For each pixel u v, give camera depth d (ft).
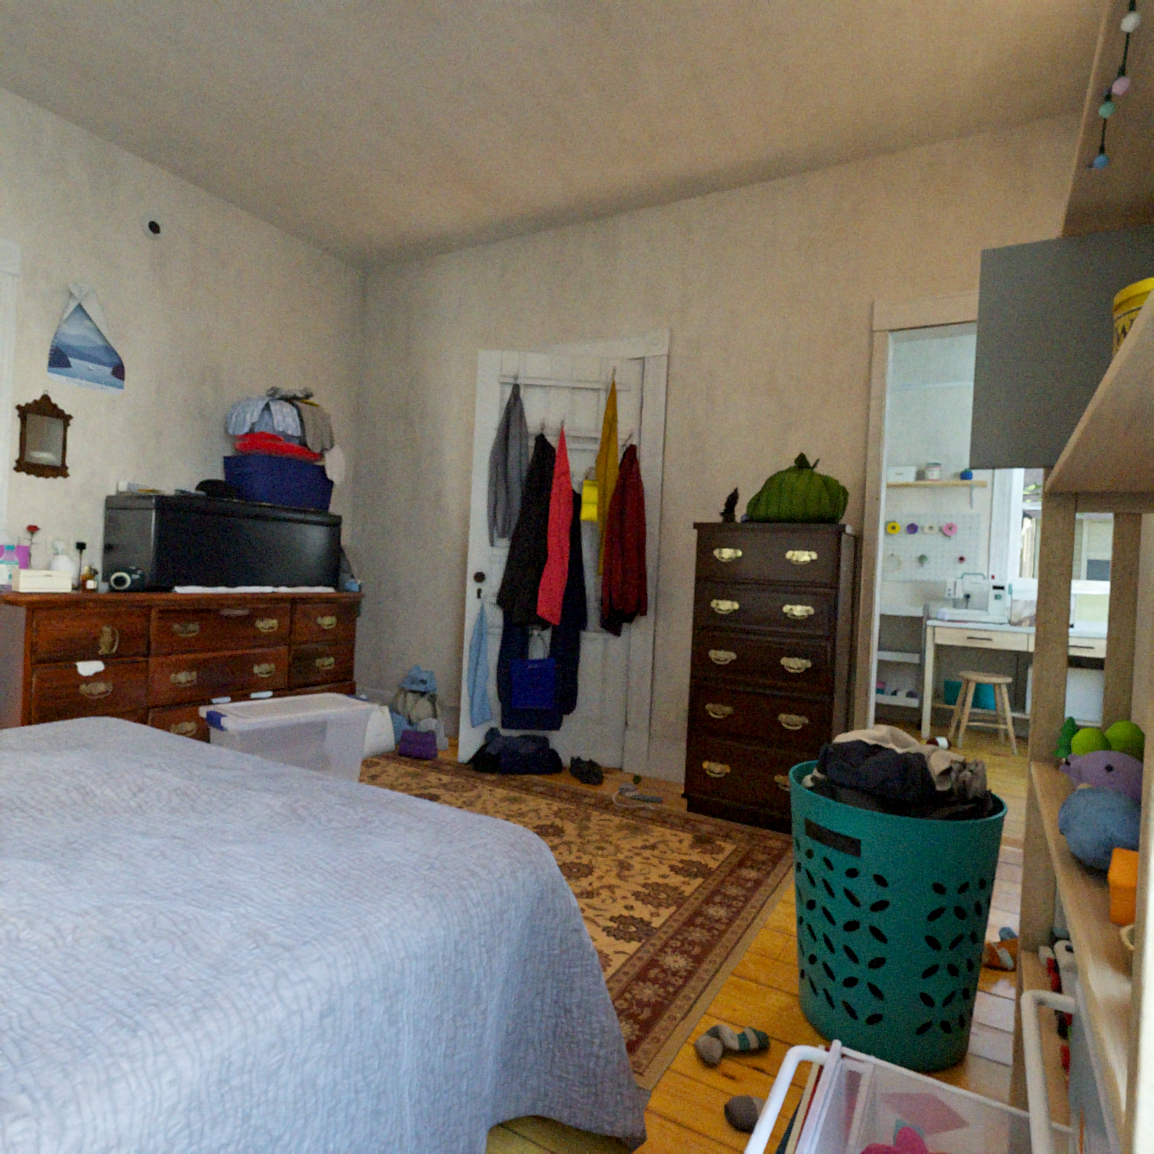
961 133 9.308
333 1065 2.767
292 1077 2.593
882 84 8.469
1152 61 2.400
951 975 4.897
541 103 9.129
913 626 17.161
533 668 10.704
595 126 9.548
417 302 14.029
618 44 8.038
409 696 12.534
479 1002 3.486
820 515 8.936
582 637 11.586
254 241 12.601
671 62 8.279
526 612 10.889
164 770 4.643
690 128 9.488
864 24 7.572
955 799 5.226
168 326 11.367
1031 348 3.411
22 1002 2.444
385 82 8.877
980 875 4.709
